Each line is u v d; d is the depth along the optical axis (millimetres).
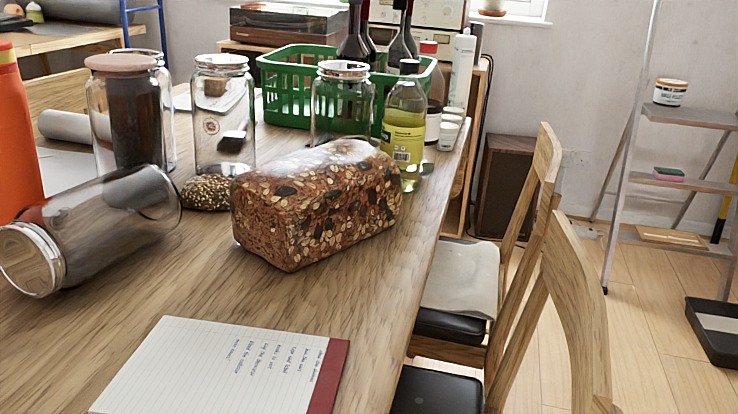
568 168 2748
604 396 504
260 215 735
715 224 2596
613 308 2102
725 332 1955
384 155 851
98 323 628
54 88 1472
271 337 611
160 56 962
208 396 527
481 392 995
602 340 579
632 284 2270
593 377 526
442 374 1027
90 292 681
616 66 2523
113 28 2636
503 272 1451
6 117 713
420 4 2254
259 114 1431
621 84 2546
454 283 1298
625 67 2516
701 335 1922
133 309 656
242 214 762
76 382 544
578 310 707
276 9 2783
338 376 562
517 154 2395
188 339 599
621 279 2301
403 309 690
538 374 1740
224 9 2845
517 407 1606
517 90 2663
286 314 665
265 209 724
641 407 1637
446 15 2226
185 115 1382
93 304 660
